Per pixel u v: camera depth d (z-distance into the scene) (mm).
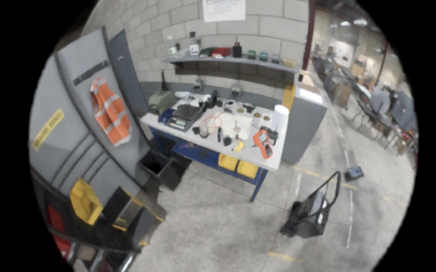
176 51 1182
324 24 6085
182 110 1196
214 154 1835
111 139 987
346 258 739
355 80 3754
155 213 1443
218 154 1832
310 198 1044
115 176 1164
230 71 1261
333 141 2170
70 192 594
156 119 1285
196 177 1819
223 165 1654
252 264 1020
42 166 310
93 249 523
